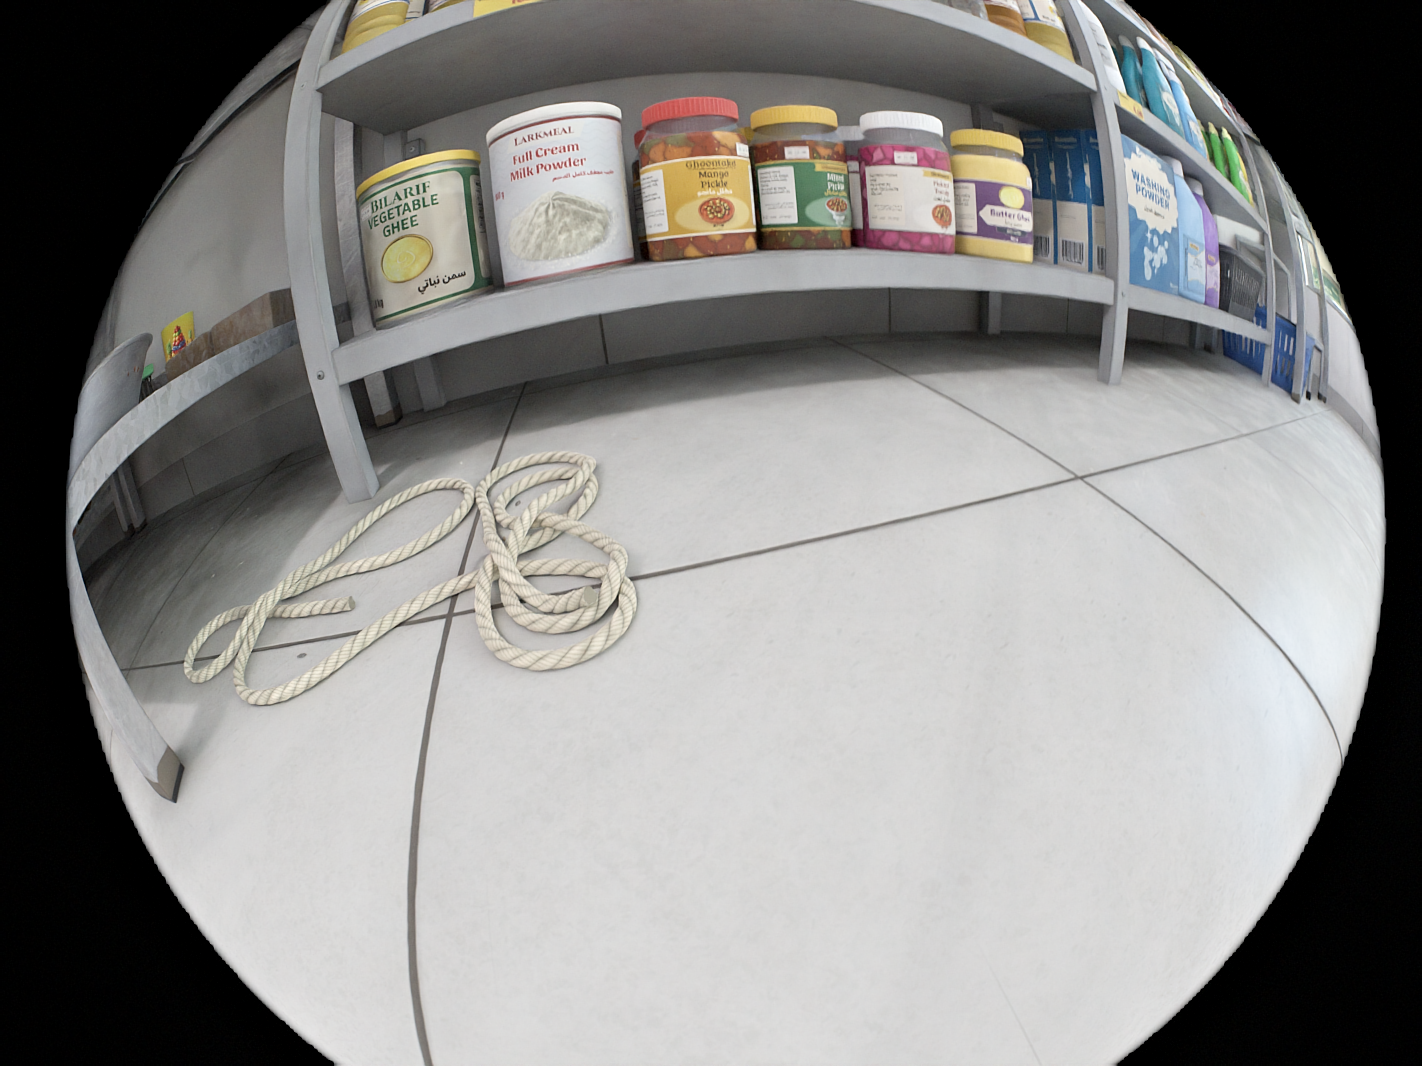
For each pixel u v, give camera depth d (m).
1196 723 0.149
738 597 0.268
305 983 0.071
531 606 0.273
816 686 0.213
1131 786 0.138
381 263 0.339
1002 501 0.325
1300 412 0.556
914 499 0.336
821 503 0.341
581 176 0.350
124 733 0.083
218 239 0.397
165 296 0.377
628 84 0.513
